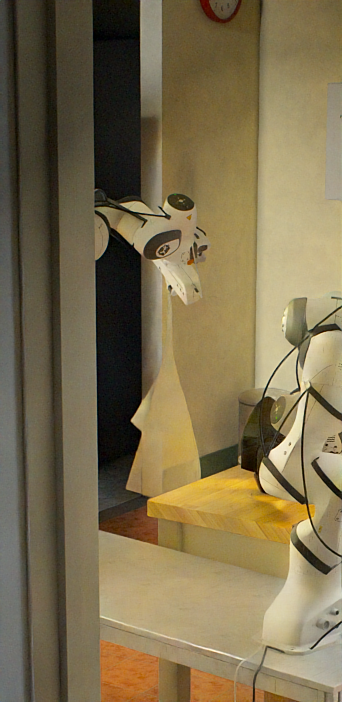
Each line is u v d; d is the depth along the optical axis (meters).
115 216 4.109
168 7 6.339
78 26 1.722
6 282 1.712
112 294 7.233
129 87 7.097
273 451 3.470
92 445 1.862
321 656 3.415
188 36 6.481
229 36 6.724
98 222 3.938
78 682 1.891
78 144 1.754
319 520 3.426
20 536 1.788
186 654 3.480
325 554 3.458
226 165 6.858
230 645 3.460
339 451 3.817
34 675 1.838
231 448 7.237
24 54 1.658
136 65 7.113
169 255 4.216
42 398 1.772
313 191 6.960
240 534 3.954
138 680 4.978
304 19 6.794
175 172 6.556
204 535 4.058
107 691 4.890
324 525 3.430
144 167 6.512
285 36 6.856
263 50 6.923
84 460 1.854
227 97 6.783
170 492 4.144
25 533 1.793
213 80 6.677
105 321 7.221
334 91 6.633
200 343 6.907
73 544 1.841
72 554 1.843
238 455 7.150
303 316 3.460
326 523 3.428
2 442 1.763
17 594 1.806
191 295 4.268
